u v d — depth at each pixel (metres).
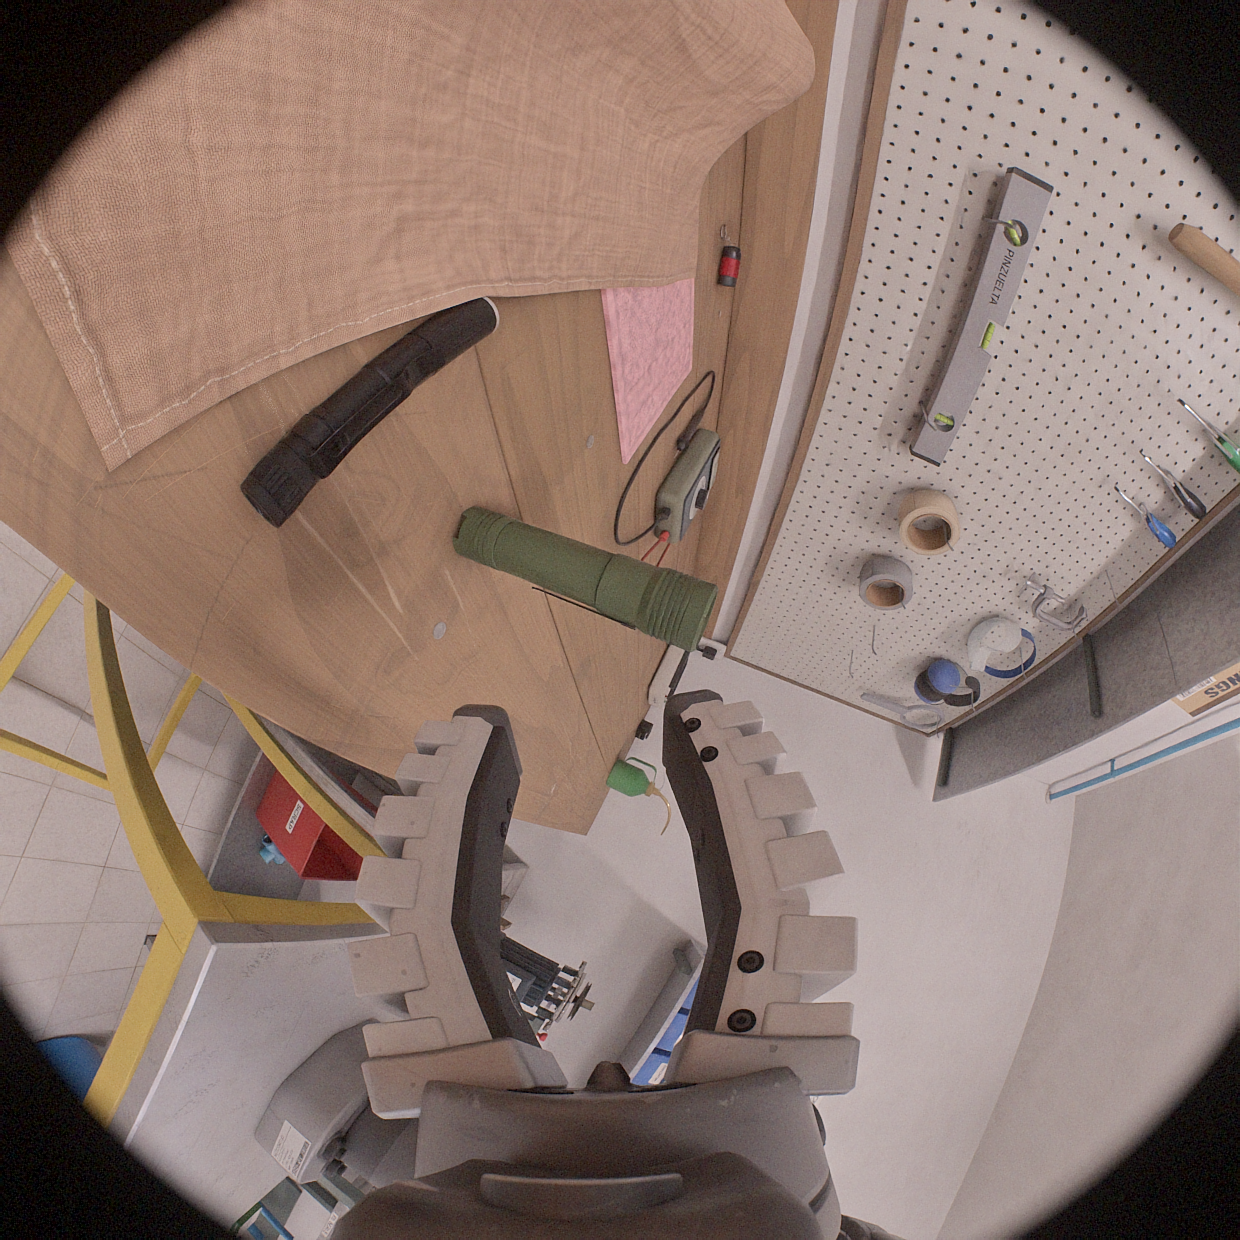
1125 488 0.289
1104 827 0.691
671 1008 0.654
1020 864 0.864
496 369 0.169
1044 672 0.675
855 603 0.851
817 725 1.222
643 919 0.948
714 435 0.541
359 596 0.149
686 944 0.905
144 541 0.054
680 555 0.787
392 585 0.166
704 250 0.311
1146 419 0.201
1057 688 0.605
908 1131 0.374
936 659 0.847
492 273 0.125
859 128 0.181
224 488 0.076
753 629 1.114
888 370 0.442
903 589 0.676
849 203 0.280
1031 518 0.460
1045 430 0.344
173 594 0.068
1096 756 0.731
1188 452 0.168
